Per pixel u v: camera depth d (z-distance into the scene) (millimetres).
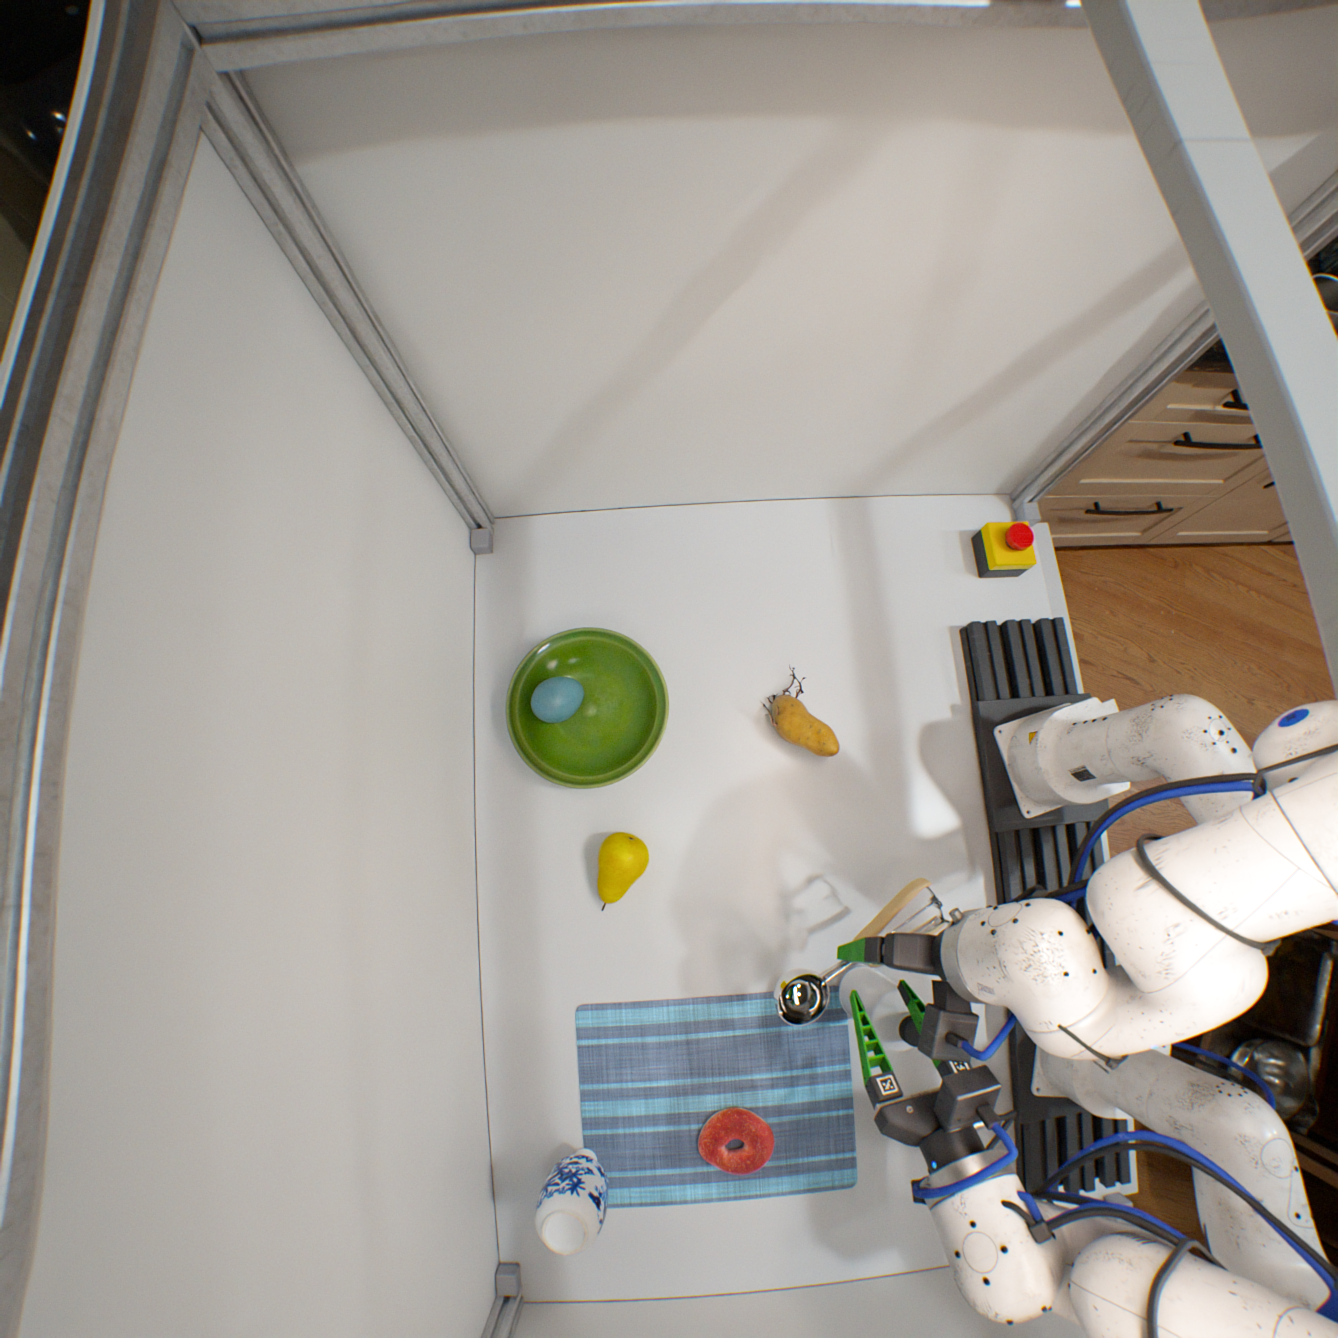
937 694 829
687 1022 745
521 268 465
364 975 470
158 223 243
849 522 880
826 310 530
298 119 324
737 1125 695
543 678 810
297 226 371
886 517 881
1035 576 863
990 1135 712
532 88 326
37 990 179
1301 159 371
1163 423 1017
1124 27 220
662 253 462
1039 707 777
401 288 470
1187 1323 277
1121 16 221
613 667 817
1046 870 741
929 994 751
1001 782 758
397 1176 472
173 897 281
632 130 359
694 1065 735
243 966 328
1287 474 182
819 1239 689
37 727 191
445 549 746
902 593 858
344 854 461
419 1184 510
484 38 296
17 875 181
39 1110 173
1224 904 297
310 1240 342
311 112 322
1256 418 191
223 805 327
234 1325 269
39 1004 179
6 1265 161
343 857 459
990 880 779
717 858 787
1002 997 407
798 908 774
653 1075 732
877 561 868
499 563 869
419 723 635
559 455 741
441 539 732
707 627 849
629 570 866
